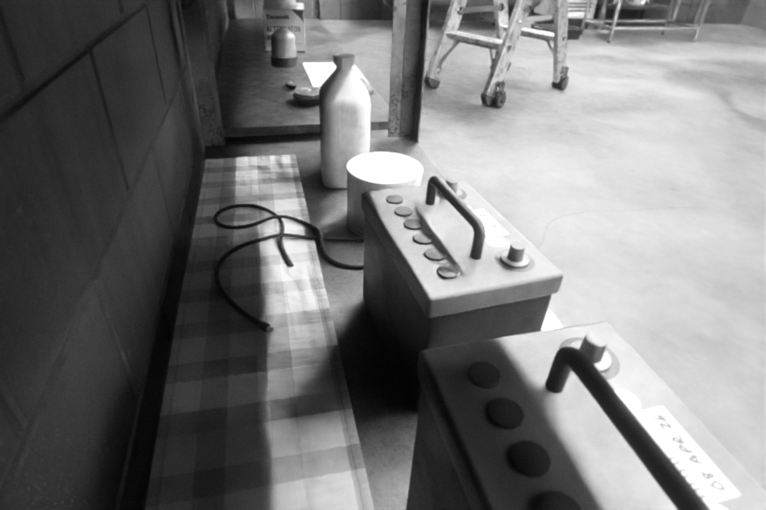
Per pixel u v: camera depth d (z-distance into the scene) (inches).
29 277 15.00
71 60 20.34
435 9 167.87
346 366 27.24
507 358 15.20
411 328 23.25
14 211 14.47
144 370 26.62
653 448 10.54
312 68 84.39
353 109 41.42
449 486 14.18
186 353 27.56
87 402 18.45
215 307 30.97
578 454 12.43
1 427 12.78
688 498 9.61
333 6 179.93
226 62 86.63
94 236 20.85
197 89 50.18
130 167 27.32
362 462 22.30
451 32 100.48
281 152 52.70
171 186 38.26
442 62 103.80
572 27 168.50
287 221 40.33
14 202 14.52
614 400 11.63
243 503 20.49
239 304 31.30
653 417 13.45
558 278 21.87
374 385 26.17
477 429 12.97
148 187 31.03
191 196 47.35
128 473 21.95
